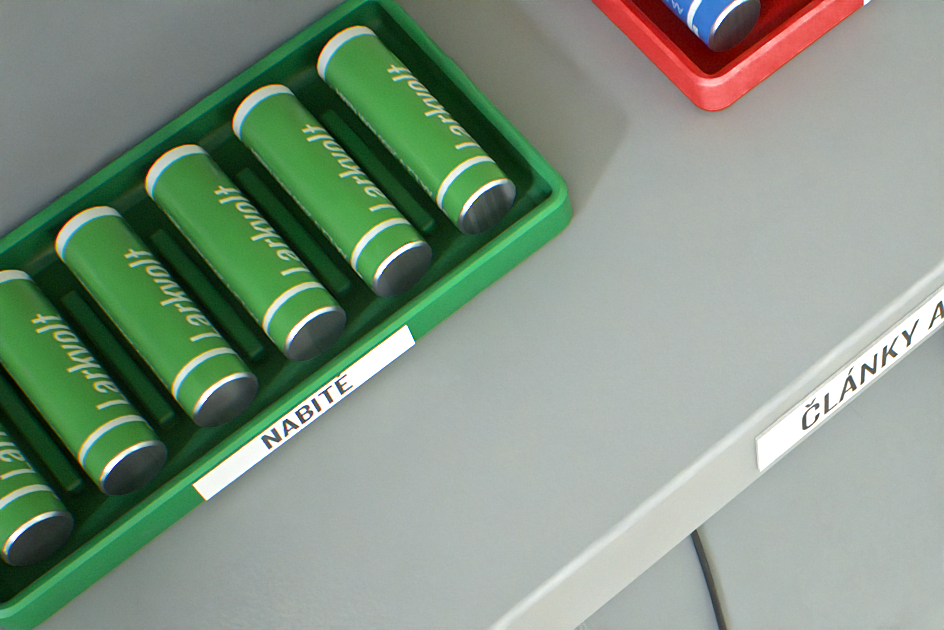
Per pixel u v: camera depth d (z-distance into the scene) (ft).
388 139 1.187
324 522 1.141
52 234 1.190
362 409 1.169
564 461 1.155
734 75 1.216
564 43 1.270
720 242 1.212
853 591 2.368
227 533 1.138
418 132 1.175
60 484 1.140
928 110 1.249
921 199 1.223
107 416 1.104
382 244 1.145
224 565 1.131
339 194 1.158
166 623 1.117
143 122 1.248
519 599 1.122
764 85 1.256
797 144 1.239
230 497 1.147
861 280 1.201
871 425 2.453
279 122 1.177
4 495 1.084
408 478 1.151
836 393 1.226
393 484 1.150
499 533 1.138
